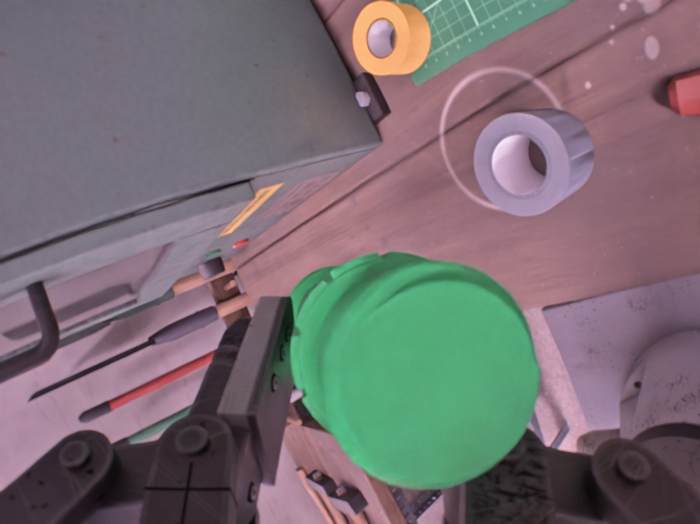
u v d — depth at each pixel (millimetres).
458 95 261
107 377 866
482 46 229
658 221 188
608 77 183
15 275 158
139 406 891
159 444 53
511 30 211
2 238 155
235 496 50
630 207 199
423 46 251
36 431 738
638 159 186
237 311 906
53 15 187
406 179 323
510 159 222
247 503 59
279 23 283
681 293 225
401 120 306
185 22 238
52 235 171
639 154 185
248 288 647
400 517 773
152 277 358
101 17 204
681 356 211
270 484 71
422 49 252
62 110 183
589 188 215
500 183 209
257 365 70
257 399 63
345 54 323
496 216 272
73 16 194
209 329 1038
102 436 54
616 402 287
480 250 292
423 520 2226
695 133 158
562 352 317
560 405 1257
